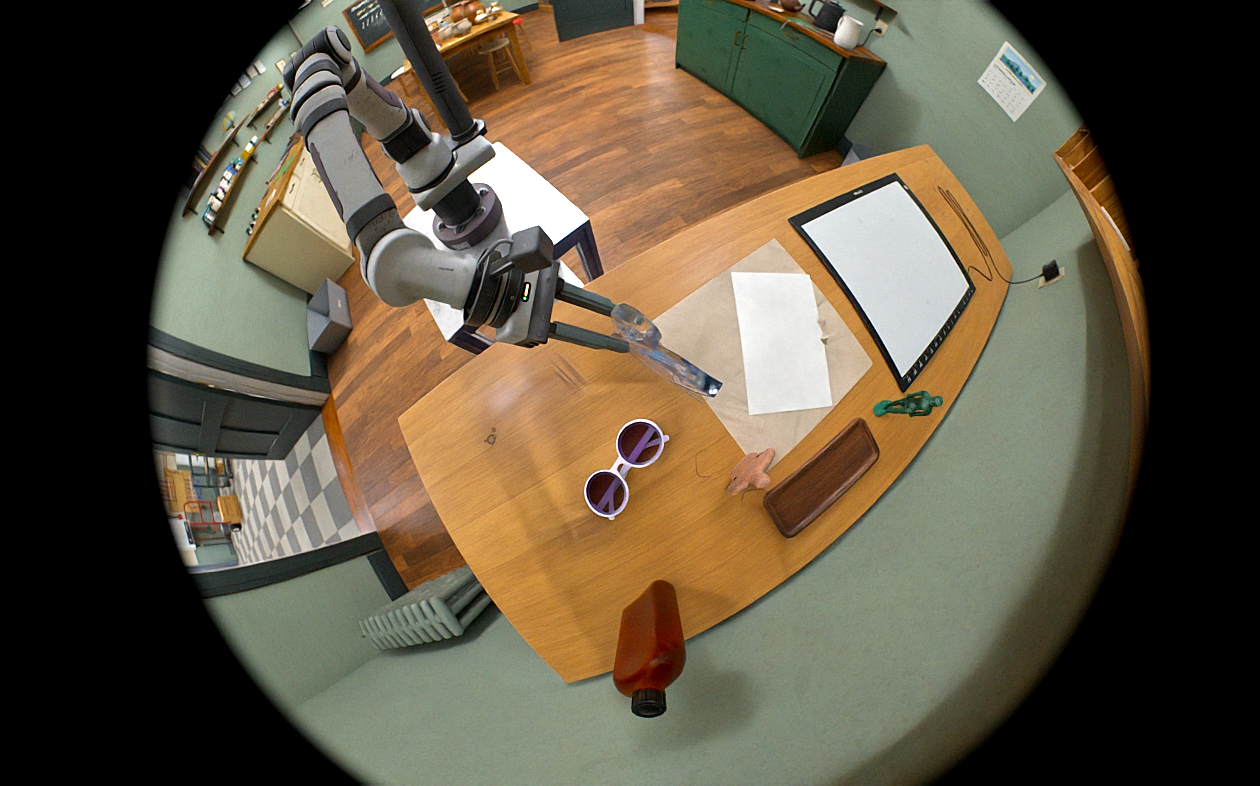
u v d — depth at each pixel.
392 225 0.164
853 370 0.425
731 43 1.196
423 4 1.162
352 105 0.137
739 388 0.419
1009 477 0.187
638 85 1.732
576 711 0.268
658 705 0.158
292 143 0.779
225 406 0.462
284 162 0.705
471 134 0.414
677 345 0.430
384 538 1.166
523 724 0.242
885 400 0.415
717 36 1.213
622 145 1.584
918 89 0.725
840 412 0.414
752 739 0.137
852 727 0.091
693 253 0.457
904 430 0.407
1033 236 0.458
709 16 1.087
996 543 0.143
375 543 1.102
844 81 0.914
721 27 1.120
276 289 0.933
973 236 0.496
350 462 1.237
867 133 1.297
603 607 0.364
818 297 0.445
